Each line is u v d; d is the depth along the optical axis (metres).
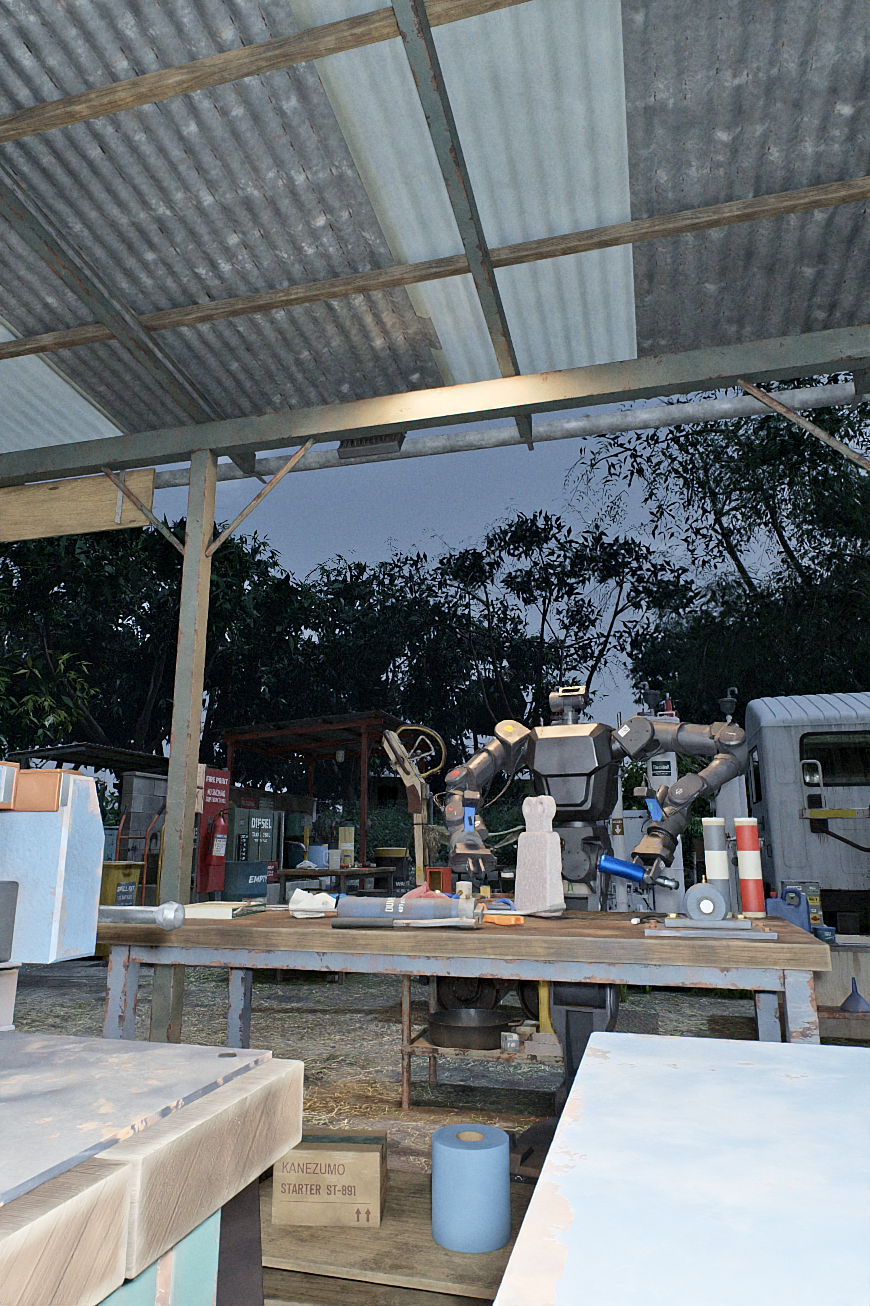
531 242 2.611
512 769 2.731
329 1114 3.267
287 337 3.090
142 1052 0.501
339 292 2.793
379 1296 1.765
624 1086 0.329
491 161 2.368
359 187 2.460
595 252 2.663
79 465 3.500
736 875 6.309
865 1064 0.363
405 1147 2.906
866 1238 0.201
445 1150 1.744
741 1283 0.180
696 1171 0.243
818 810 8.350
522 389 3.015
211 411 3.349
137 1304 0.396
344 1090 3.589
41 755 10.197
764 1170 0.244
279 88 2.158
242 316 3.008
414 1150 2.871
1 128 2.230
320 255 2.724
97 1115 0.384
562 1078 3.782
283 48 2.010
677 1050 0.388
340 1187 1.818
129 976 1.842
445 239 2.624
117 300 2.824
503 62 2.090
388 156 2.344
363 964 1.703
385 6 1.969
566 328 3.026
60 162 2.406
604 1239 0.201
